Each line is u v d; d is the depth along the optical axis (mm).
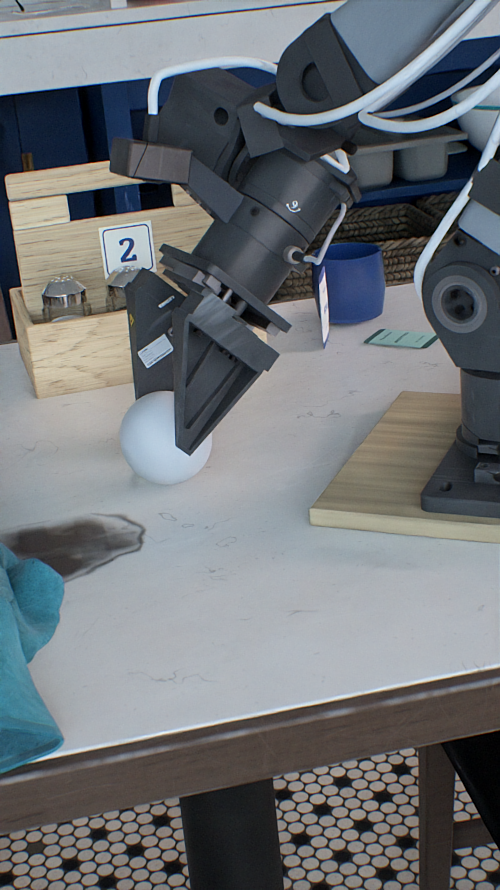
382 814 1750
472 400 868
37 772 643
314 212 896
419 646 715
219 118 911
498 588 764
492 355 836
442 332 849
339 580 789
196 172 875
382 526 836
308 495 900
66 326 1104
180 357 860
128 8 2552
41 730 650
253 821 1067
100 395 1116
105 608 783
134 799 659
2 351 1249
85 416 1074
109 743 659
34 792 645
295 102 859
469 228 826
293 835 1727
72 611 783
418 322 1219
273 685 692
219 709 677
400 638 724
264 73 2688
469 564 793
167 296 947
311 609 760
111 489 938
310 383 1098
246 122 883
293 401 1064
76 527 885
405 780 1810
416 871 1646
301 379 1109
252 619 756
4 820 647
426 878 1410
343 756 677
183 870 1685
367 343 1174
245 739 660
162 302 947
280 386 1098
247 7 2596
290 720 664
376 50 813
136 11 2554
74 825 1785
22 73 2553
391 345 1167
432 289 842
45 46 2545
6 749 657
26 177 1114
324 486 911
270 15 2614
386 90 756
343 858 1679
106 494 931
